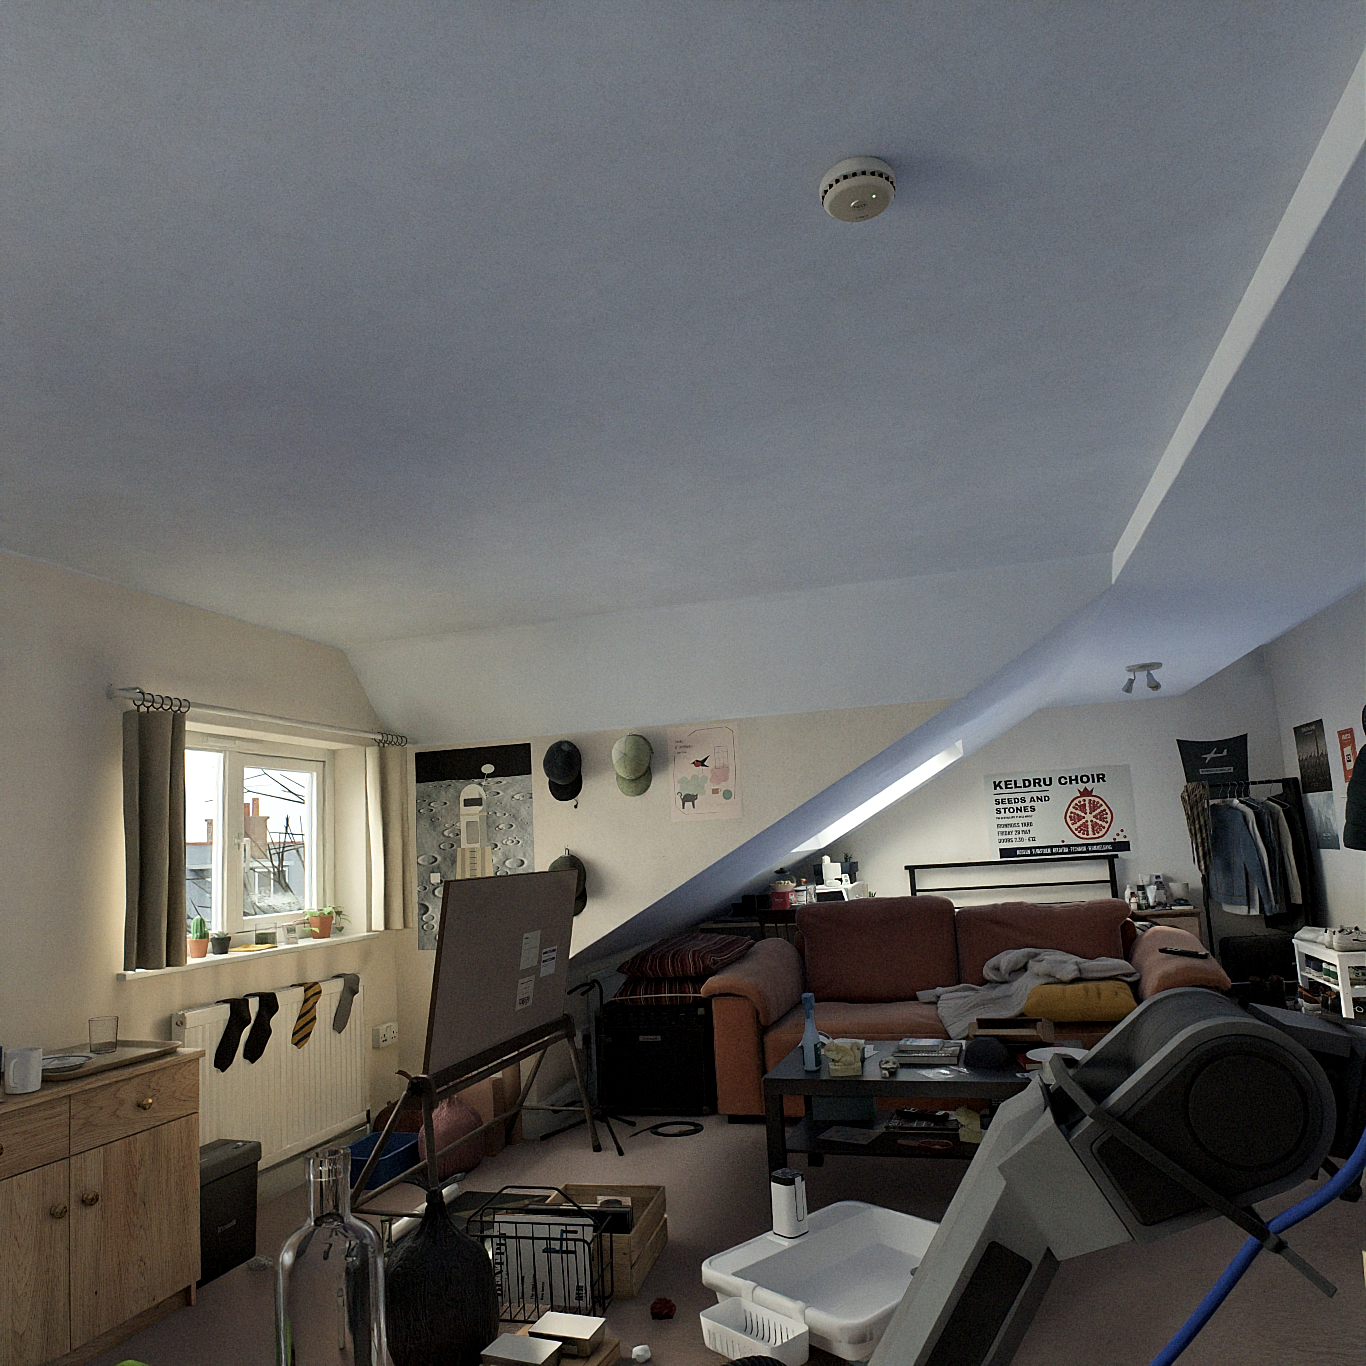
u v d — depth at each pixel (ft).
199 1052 8.865
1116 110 4.125
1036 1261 1.179
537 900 11.903
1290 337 5.614
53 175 4.129
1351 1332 6.900
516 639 13.380
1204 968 11.830
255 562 9.800
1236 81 3.959
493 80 3.808
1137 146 4.360
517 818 14.250
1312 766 19.654
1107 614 13.114
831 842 23.082
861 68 3.847
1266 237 5.098
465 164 4.286
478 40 3.604
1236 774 21.699
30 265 4.747
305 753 13.771
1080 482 8.797
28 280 4.869
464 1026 10.293
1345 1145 1.110
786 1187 8.246
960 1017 13.100
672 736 13.763
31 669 9.078
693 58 3.757
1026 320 5.900
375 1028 13.701
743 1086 13.541
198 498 8.003
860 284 5.431
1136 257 5.260
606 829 13.850
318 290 5.179
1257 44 3.756
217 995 10.961
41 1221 7.151
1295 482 8.161
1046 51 3.784
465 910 10.188
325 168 4.244
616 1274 8.460
